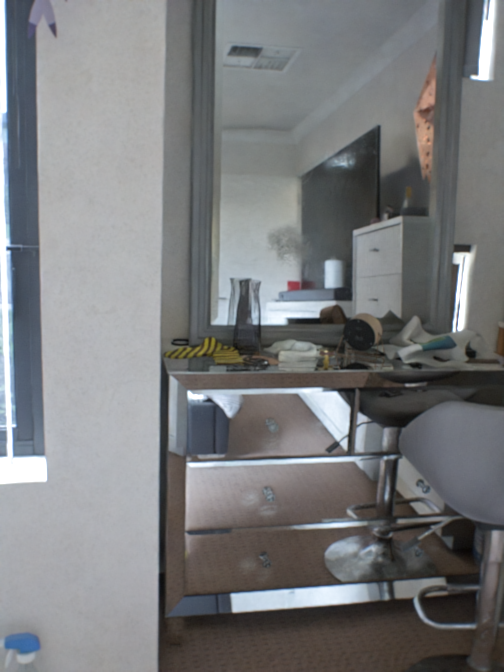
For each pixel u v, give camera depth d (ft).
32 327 5.505
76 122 4.769
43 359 5.087
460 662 6.448
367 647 6.758
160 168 4.942
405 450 5.689
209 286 6.886
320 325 7.159
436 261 7.293
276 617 7.173
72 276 4.994
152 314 5.162
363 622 7.144
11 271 5.329
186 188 7.002
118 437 5.322
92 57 4.696
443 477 5.090
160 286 5.129
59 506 5.357
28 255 5.380
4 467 5.495
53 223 4.889
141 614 5.693
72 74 4.696
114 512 5.451
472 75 7.475
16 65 4.605
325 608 7.357
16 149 4.707
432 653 6.700
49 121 4.735
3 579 5.404
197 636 6.822
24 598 5.472
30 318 5.487
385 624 7.123
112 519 5.461
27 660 5.346
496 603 5.728
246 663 6.468
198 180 6.698
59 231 4.908
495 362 6.785
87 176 4.862
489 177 7.573
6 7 4.989
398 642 6.847
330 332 7.173
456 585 6.410
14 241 5.358
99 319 5.098
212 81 6.629
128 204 4.956
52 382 5.135
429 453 5.193
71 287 5.010
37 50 4.625
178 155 6.916
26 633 5.385
